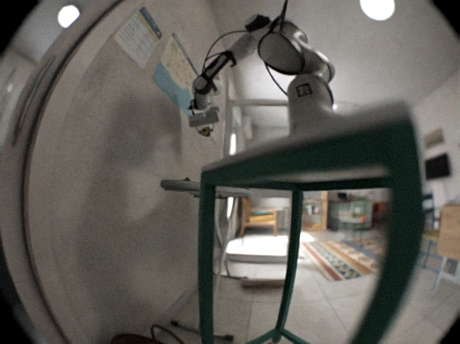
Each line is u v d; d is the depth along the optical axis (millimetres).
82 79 243
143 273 527
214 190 352
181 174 915
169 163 782
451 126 722
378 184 294
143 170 585
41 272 113
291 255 504
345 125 99
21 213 121
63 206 237
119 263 411
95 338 166
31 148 137
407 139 57
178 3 536
